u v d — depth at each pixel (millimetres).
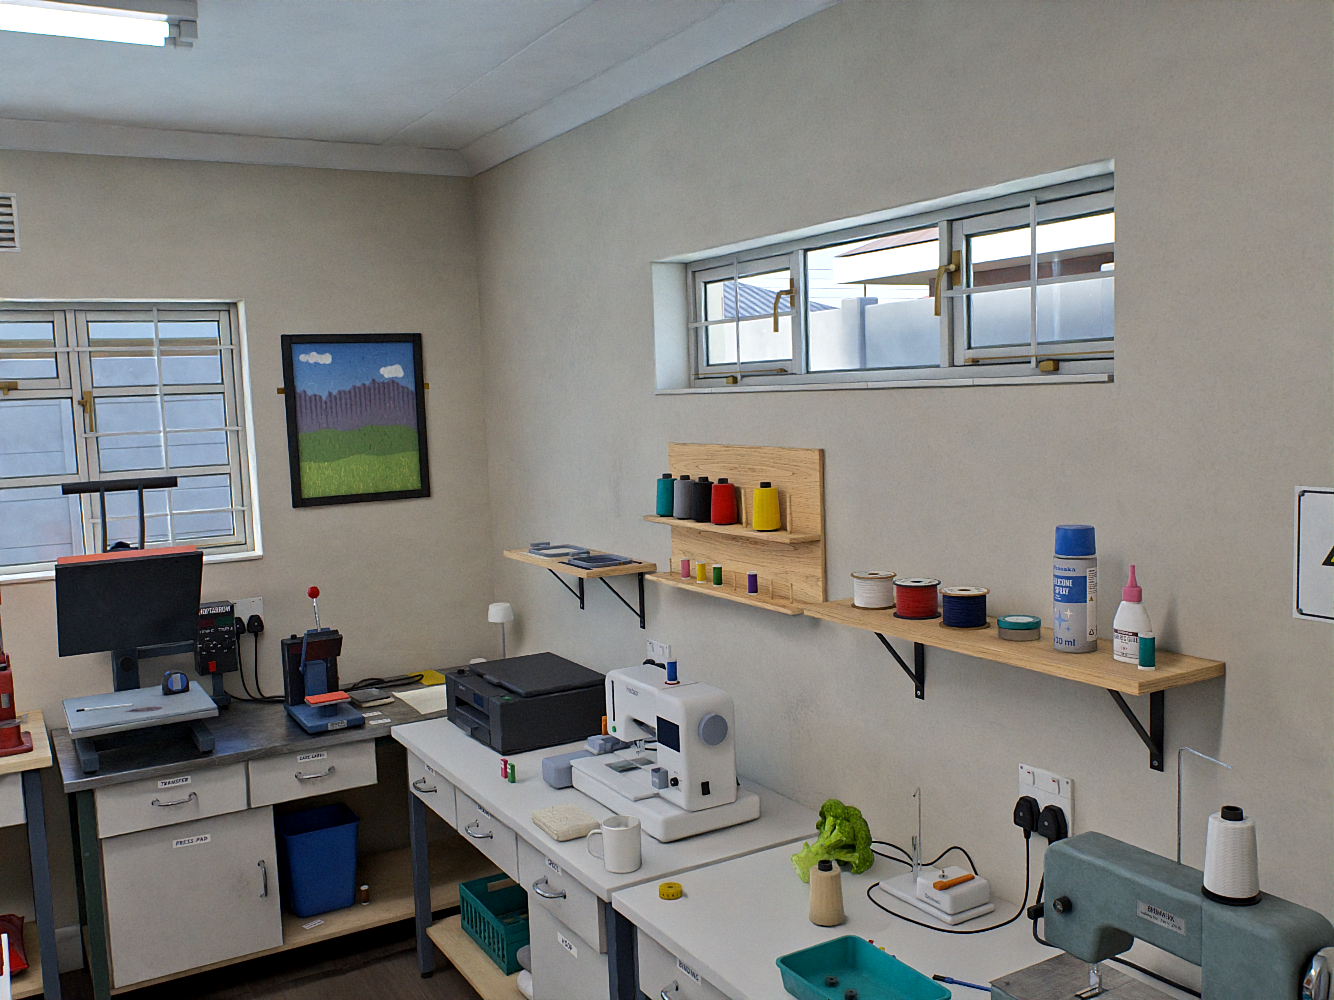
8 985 2013
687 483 3015
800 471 2675
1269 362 1704
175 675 3541
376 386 4129
